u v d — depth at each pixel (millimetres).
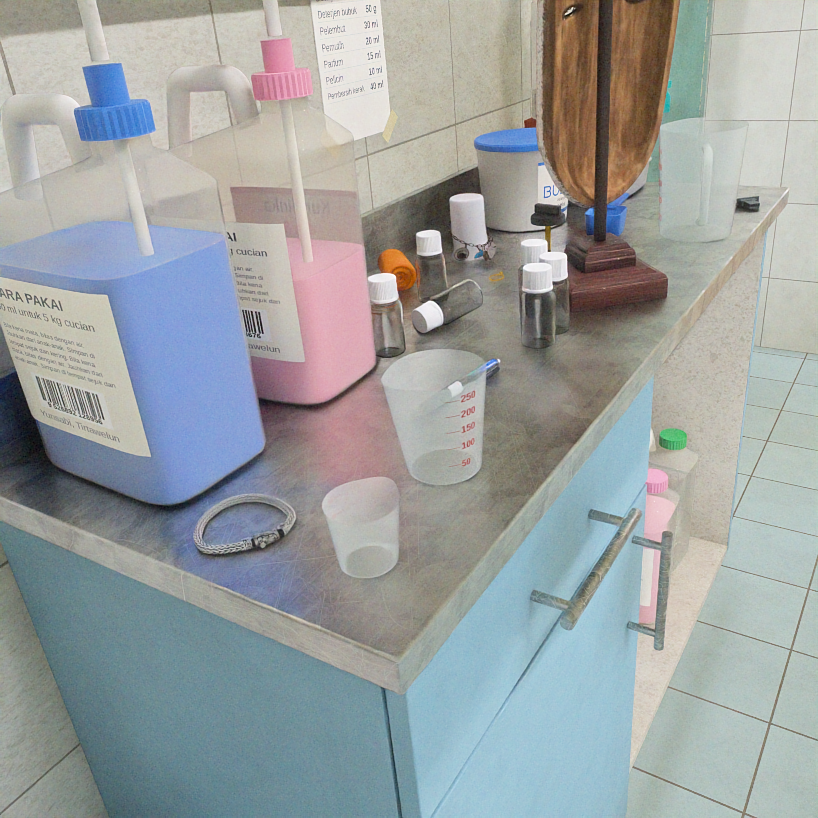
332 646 501
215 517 621
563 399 745
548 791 813
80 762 884
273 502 624
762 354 2740
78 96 736
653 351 822
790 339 2731
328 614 512
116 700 757
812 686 1482
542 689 734
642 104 933
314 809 634
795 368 2627
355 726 546
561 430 694
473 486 628
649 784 1333
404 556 558
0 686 782
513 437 690
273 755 631
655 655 1439
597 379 775
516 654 657
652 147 943
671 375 1592
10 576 769
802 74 2380
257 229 698
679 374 1582
